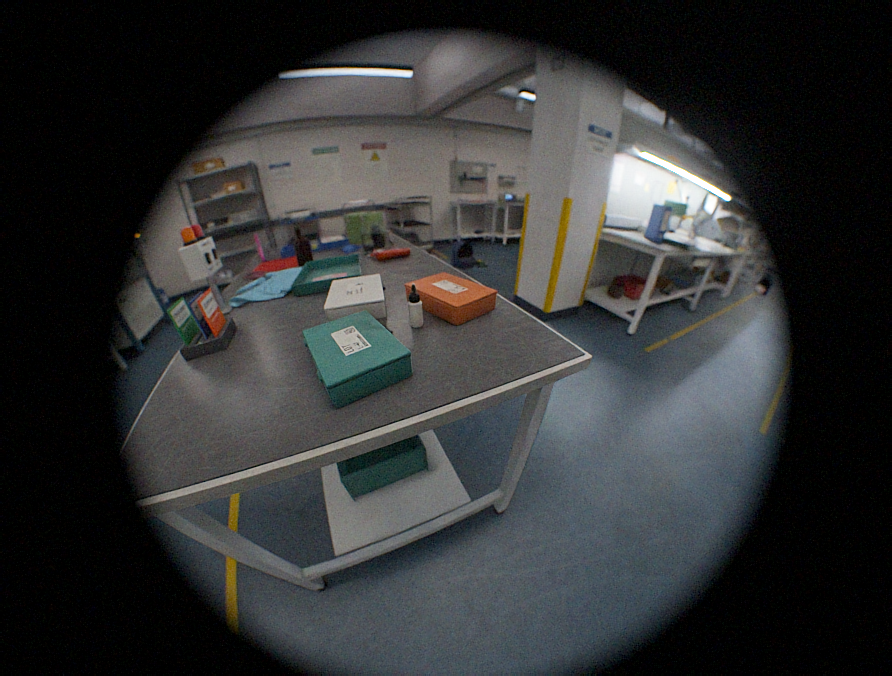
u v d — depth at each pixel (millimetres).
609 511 988
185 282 3298
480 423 1416
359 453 344
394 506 849
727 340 2185
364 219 1244
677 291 2763
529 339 523
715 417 1364
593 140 1450
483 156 4304
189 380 420
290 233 3690
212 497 269
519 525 974
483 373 437
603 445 1270
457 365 455
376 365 375
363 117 3171
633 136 1715
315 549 877
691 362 1858
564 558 855
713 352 1989
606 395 1572
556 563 843
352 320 490
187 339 469
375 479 847
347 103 2862
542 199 1900
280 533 911
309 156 3205
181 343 2181
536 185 1898
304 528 941
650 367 1805
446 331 549
